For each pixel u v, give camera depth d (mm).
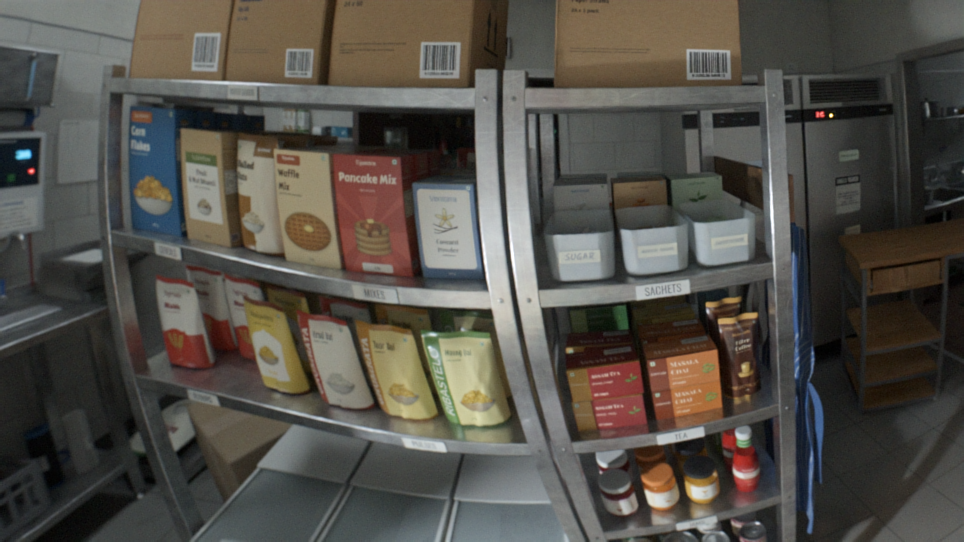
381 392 431
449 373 505
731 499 619
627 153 2896
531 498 597
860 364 1774
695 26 787
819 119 2567
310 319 414
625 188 884
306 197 453
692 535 613
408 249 527
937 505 945
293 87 439
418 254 564
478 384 524
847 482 1210
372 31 547
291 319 434
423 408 462
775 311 704
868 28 3181
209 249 292
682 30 774
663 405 629
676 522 535
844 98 2756
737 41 823
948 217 3136
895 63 2874
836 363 2287
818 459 665
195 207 306
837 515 1010
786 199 745
